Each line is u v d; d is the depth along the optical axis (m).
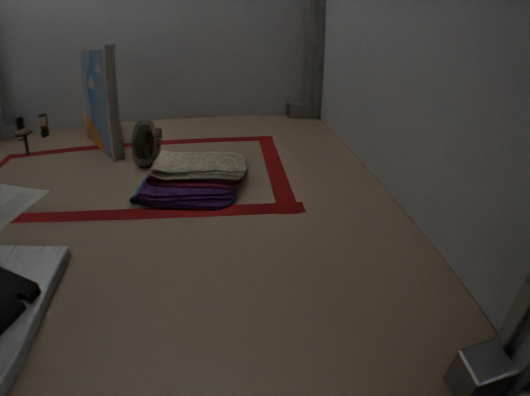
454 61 0.318
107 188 0.518
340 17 0.660
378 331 0.283
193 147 0.678
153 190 0.473
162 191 0.472
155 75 0.819
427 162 0.402
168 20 0.760
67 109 0.820
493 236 0.281
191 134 0.752
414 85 0.414
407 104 0.439
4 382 0.198
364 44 0.559
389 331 0.282
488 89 0.271
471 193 0.317
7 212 0.441
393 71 0.467
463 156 0.327
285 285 0.338
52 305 0.291
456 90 0.325
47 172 0.576
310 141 0.719
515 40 0.223
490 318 0.277
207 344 0.271
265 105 0.890
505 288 0.259
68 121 0.836
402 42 0.427
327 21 0.751
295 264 0.367
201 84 0.846
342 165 0.609
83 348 0.251
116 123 0.589
